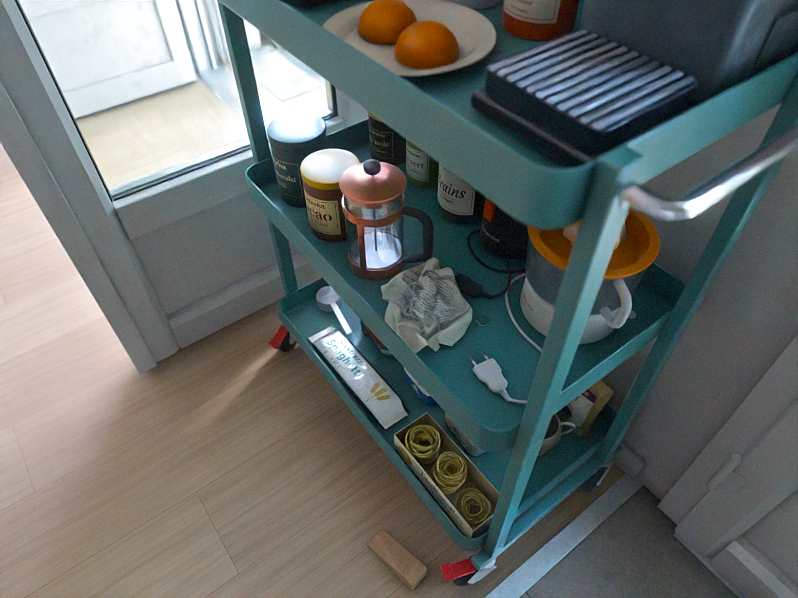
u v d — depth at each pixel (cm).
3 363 136.2
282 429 123.8
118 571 104.7
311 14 68.9
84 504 113.1
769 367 79.0
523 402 72.7
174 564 105.4
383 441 102.9
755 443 82.8
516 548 106.7
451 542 107.6
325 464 118.3
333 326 125.2
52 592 102.4
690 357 89.7
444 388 69.3
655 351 82.1
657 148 43.8
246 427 124.2
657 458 107.5
